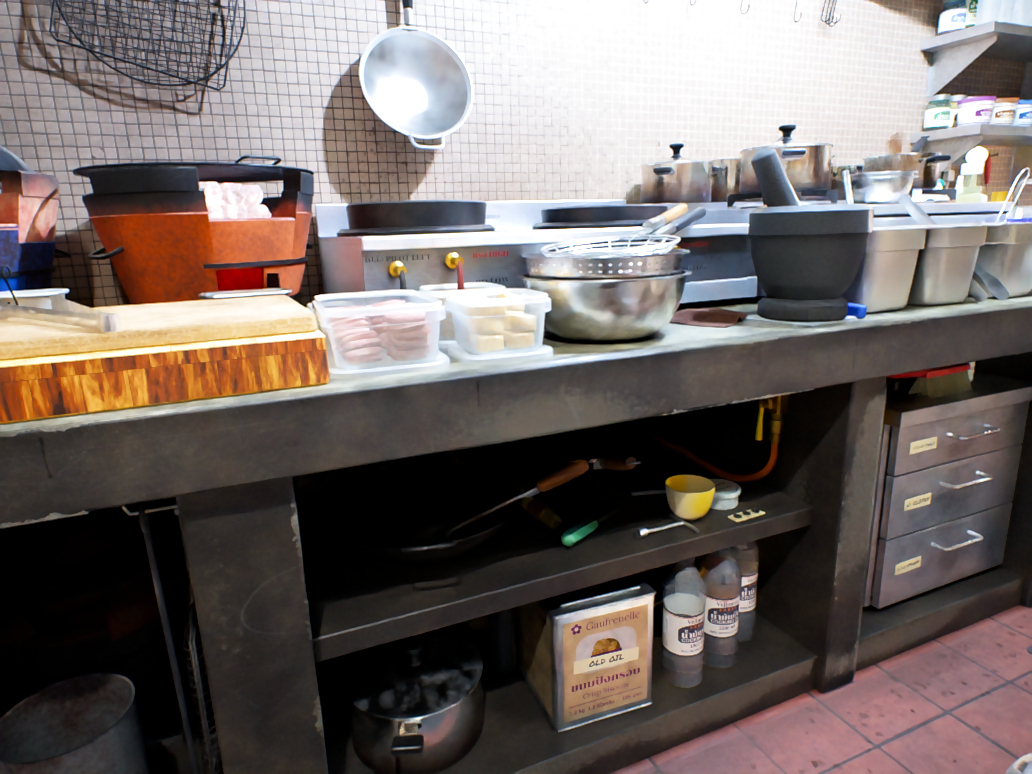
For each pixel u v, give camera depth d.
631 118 1.839
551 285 0.987
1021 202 2.623
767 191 1.135
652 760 1.196
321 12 1.470
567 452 1.605
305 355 0.788
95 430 0.681
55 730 0.929
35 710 0.905
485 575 1.083
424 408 0.825
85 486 0.689
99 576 1.174
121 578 1.190
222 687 0.826
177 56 1.378
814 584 1.328
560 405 0.906
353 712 1.094
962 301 1.346
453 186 1.675
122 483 0.702
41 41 1.283
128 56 1.344
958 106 2.161
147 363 0.718
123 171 1.060
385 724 1.052
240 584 0.807
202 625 0.800
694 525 1.237
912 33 2.198
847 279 1.126
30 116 1.300
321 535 1.244
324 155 1.535
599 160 1.827
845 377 1.128
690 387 0.993
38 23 1.275
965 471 1.486
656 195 1.737
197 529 0.773
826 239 1.083
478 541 1.051
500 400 0.866
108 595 1.176
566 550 1.157
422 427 0.829
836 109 2.134
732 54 1.929
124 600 1.195
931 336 1.198
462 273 1.102
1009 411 1.506
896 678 1.385
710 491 1.224
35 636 1.182
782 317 1.159
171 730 1.192
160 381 0.727
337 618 0.975
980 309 1.264
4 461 0.655
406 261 1.106
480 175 1.698
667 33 1.829
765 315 1.191
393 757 1.065
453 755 1.093
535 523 1.266
